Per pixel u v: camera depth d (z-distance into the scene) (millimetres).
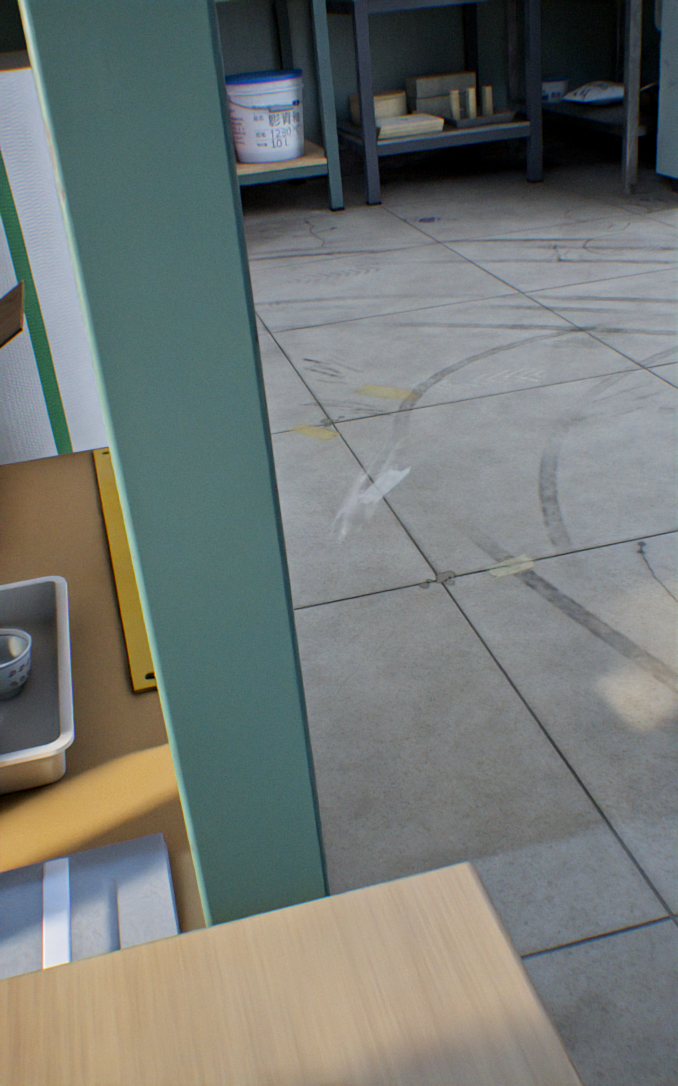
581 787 1054
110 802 787
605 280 2611
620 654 1242
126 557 1114
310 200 3853
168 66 205
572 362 2121
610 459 1709
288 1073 172
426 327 2406
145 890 686
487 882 955
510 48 4122
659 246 2849
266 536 252
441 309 2519
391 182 4024
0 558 1147
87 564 1117
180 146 212
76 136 207
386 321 2474
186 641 259
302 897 302
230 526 249
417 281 2755
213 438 239
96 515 1219
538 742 1118
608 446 1754
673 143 3275
